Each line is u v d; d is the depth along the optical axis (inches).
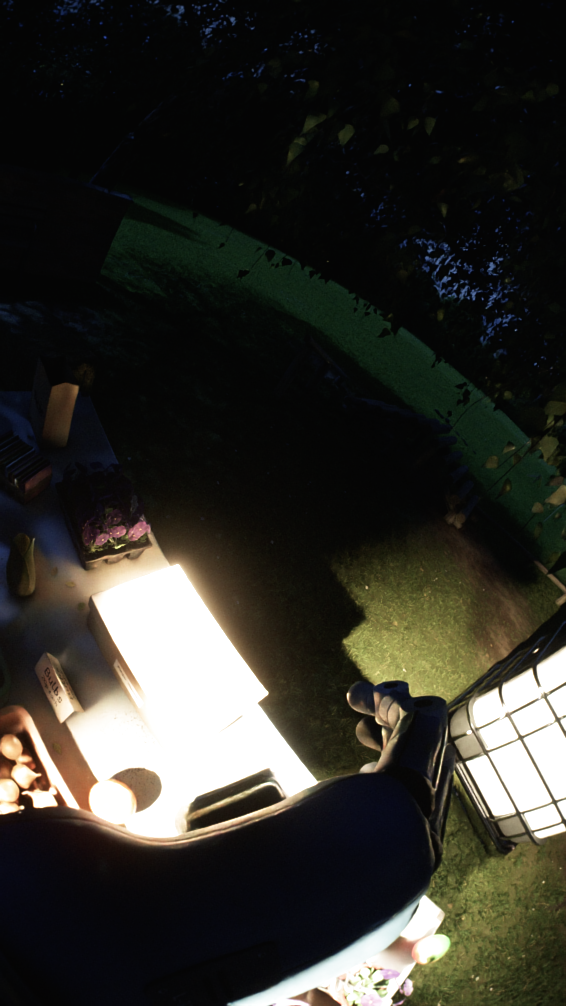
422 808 3.75
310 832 3.02
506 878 43.74
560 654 52.67
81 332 100.57
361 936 2.41
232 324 191.05
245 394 134.28
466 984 20.29
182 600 25.82
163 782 18.94
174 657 22.25
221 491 88.14
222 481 91.02
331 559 94.03
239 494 91.32
